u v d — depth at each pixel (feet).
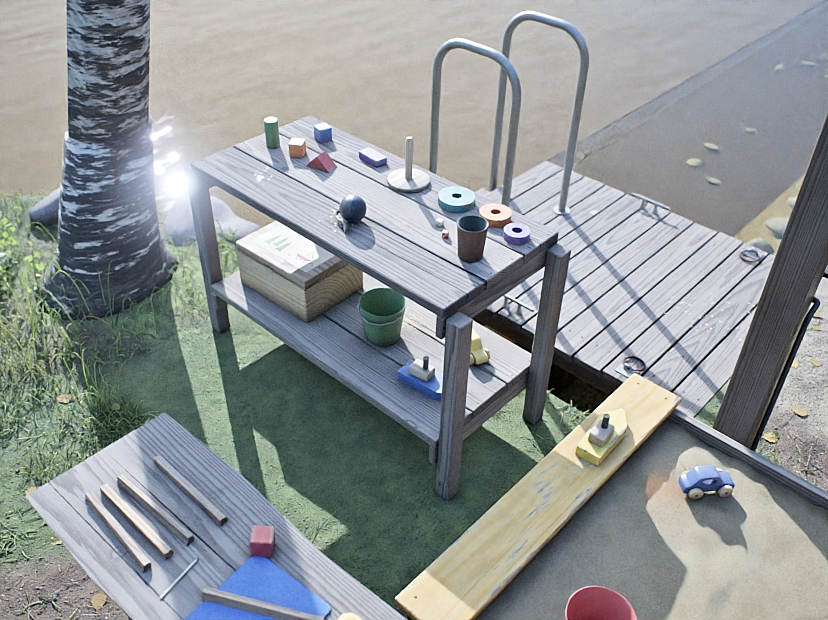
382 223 6.778
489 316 9.712
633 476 6.537
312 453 7.538
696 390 8.309
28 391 7.964
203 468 5.417
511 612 5.550
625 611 5.161
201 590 4.710
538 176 11.716
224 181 7.257
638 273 9.898
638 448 6.767
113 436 7.615
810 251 5.693
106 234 8.848
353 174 7.413
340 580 4.783
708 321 9.196
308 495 7.152
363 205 6.662
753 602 5.618
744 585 5.733
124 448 5.537
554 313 7.032
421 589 5.465
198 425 7.773
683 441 6.820
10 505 6.982
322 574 4.811
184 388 8.166
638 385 7.075
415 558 6.685
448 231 6.609
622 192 11.415
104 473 5.364
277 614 4.548
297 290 7.768
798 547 6.000
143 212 9.006
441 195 7.014
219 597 4.604
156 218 9.268
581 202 11.175
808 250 5.699
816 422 8.002
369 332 7.609
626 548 5.968
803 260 5.758
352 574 6.542
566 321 9.135
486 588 5.483
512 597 5.629
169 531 5.021
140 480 5.326
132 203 8.860
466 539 5.786
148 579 4.757
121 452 5.509
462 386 6.325
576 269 9.929
